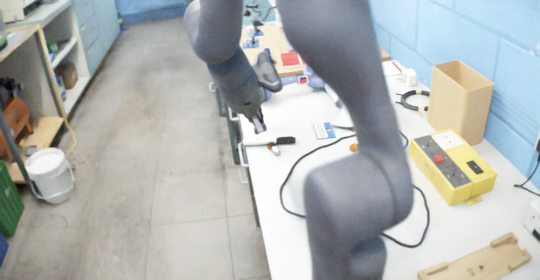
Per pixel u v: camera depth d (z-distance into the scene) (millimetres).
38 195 1866
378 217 318
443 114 888
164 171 2132
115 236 1620
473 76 875
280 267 589
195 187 1990
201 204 1859
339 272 334
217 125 2597
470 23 898
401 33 1308
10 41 2002
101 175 2087
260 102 709
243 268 1450
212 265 1470
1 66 2371
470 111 800
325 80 366
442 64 929
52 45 2700
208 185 2004
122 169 2149
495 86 814
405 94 1107
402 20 1288
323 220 323
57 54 2775
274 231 674
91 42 3393
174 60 3780
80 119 2740
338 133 975
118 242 1582
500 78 793
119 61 3855
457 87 818
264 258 1501
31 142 2191
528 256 480
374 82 341
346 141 938
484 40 846
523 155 711
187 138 2460
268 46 1581
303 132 995
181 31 4654
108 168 2156
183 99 2988
